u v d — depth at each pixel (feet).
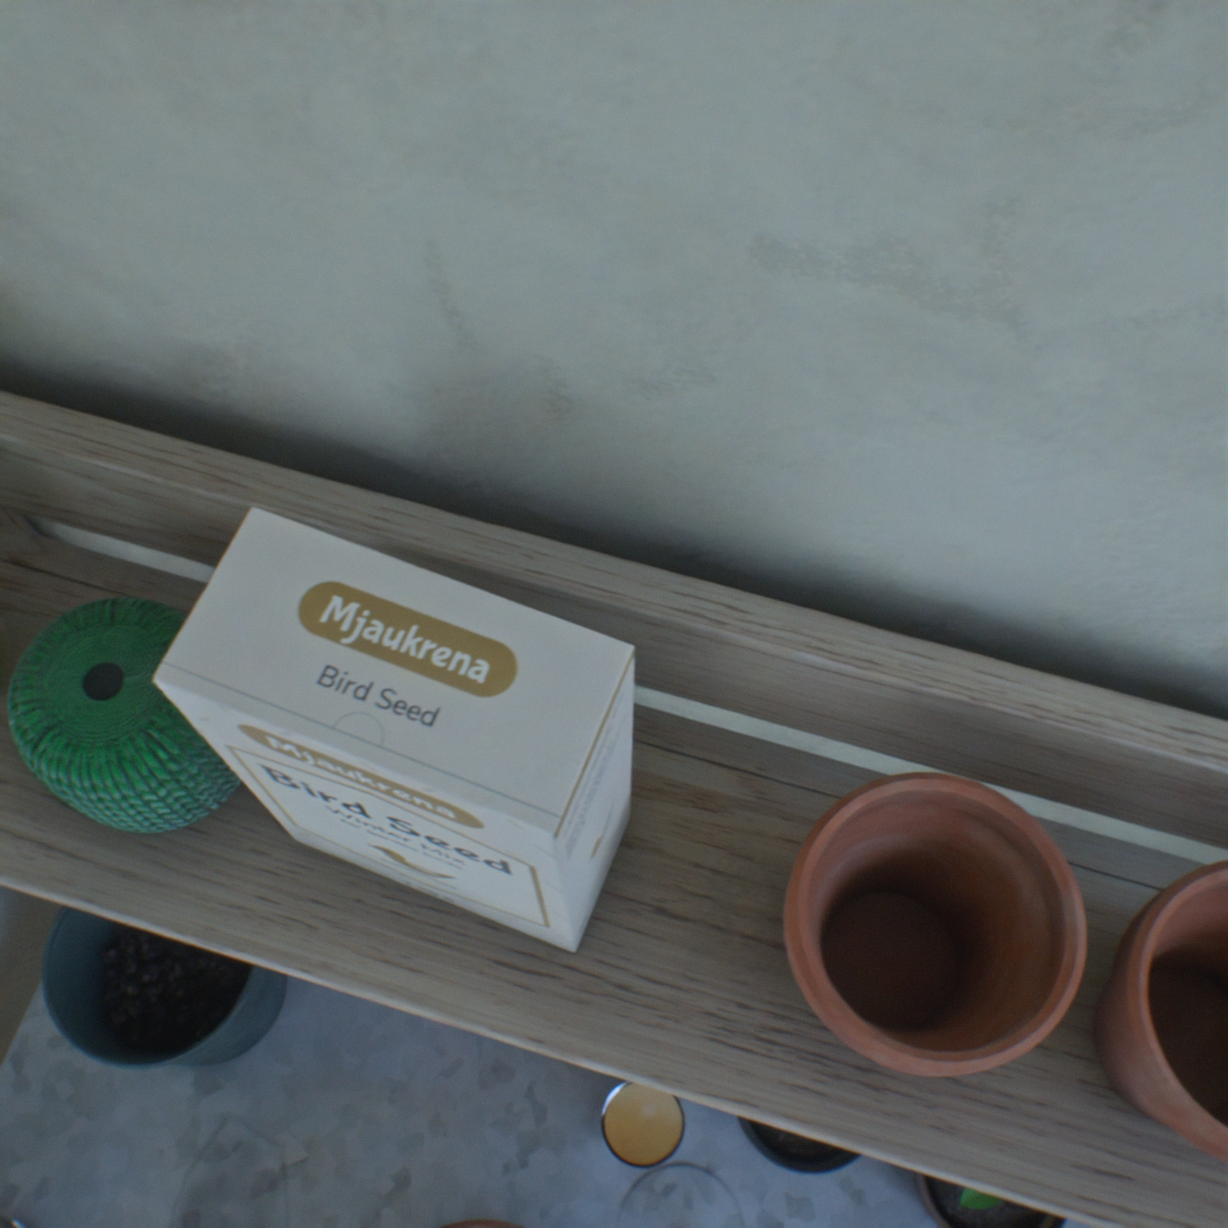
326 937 1.567
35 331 1.499
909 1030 1.467
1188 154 0.831
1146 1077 1.273
